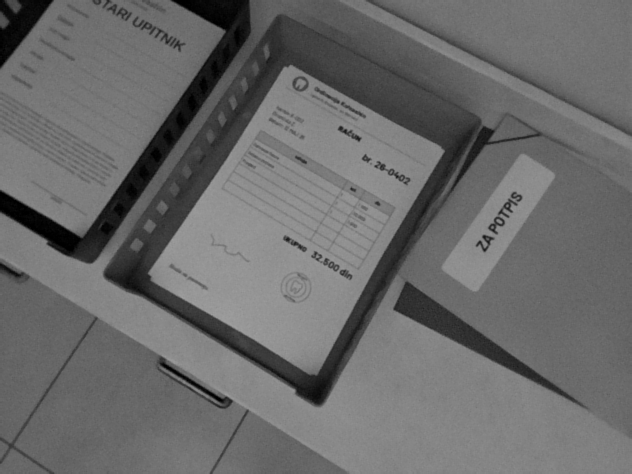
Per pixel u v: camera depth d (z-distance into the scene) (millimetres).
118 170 694
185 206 686
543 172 687
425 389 642
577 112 652
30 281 1568
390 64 732
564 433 631
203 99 709
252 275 665
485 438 630
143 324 658
